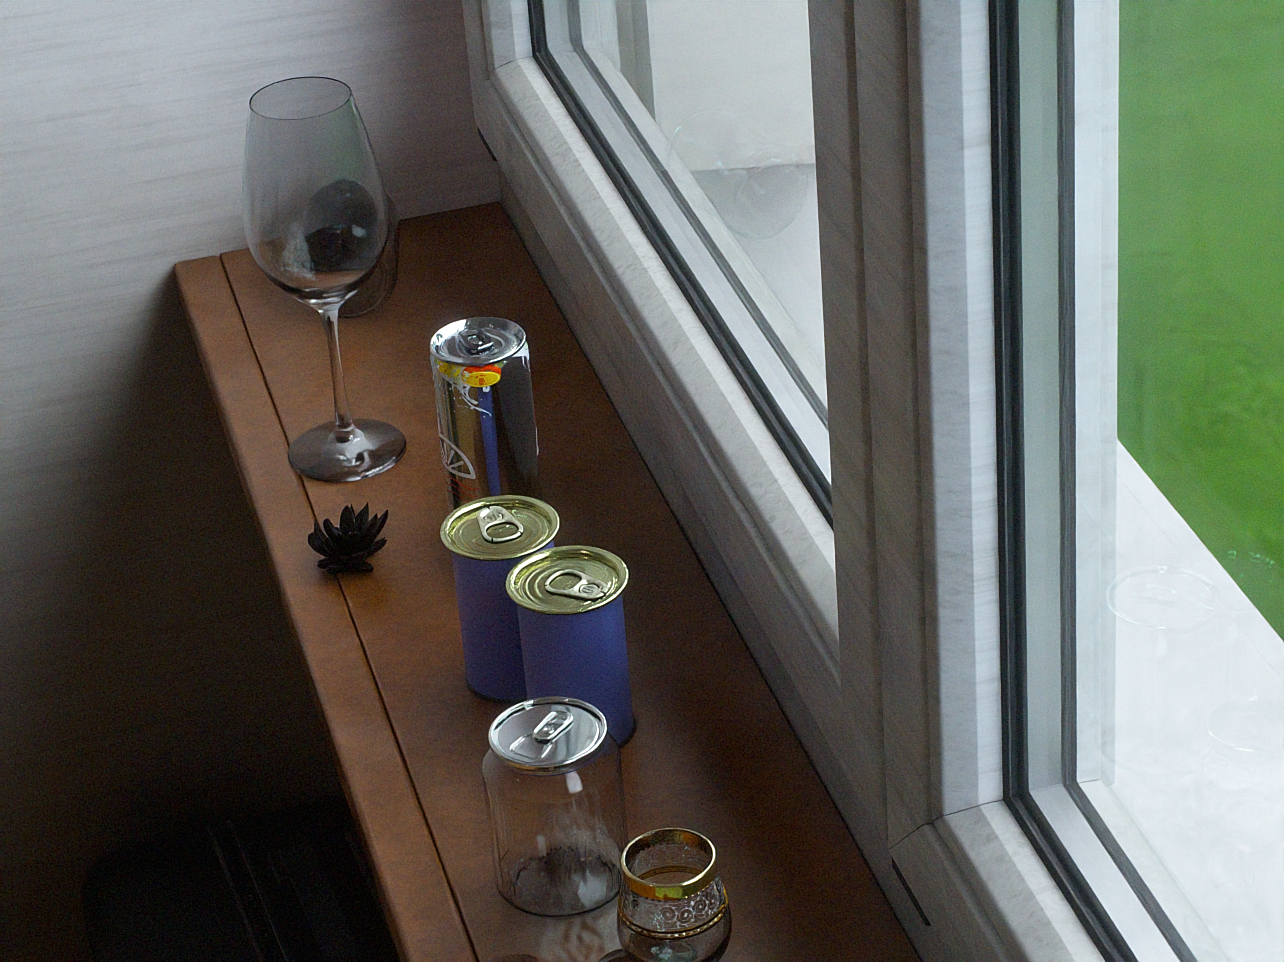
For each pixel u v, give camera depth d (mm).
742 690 1657
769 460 1554
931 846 1325
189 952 2158
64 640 2242
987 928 1273
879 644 1353
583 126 1884
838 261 1284
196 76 2065
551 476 1852
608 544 1786
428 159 2137
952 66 1142
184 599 2252
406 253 2107
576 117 1897
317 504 1845
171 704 2292
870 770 1399
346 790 1631
